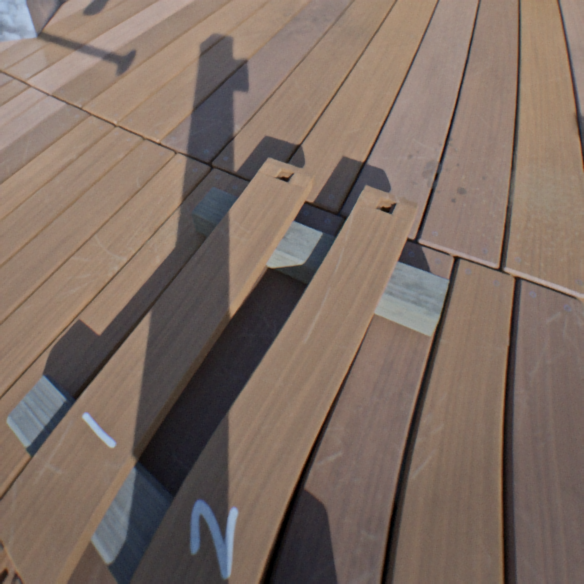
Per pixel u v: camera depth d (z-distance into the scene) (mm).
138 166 908
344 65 1167
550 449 401
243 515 332
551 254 594
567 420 419
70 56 1390
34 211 811
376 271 542
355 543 361
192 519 332
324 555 357
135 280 663
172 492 407
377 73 1115
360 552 356
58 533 333
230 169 874
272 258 639
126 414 413
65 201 831
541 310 524
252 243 611
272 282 639
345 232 607
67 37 1523
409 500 381
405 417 444
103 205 817
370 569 347
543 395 441
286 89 1100
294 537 368
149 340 491
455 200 725
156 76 1224
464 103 961
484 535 357
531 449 403
